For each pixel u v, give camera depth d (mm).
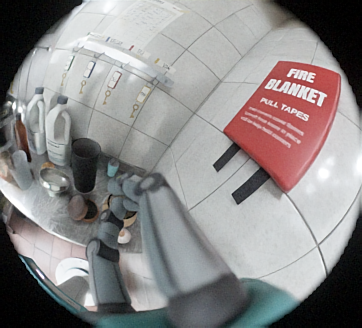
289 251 52
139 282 255
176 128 459
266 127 125
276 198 109
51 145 188
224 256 127
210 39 216
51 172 187
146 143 472
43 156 191
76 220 197
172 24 157
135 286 258
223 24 152
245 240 117
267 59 162
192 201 257
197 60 281
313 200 56
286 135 94
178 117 428
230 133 188
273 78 118
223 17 121
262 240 96
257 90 153
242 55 261
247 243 112
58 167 243
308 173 74
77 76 186
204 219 204
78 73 180
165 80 297
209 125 320
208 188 233
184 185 309
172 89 347
